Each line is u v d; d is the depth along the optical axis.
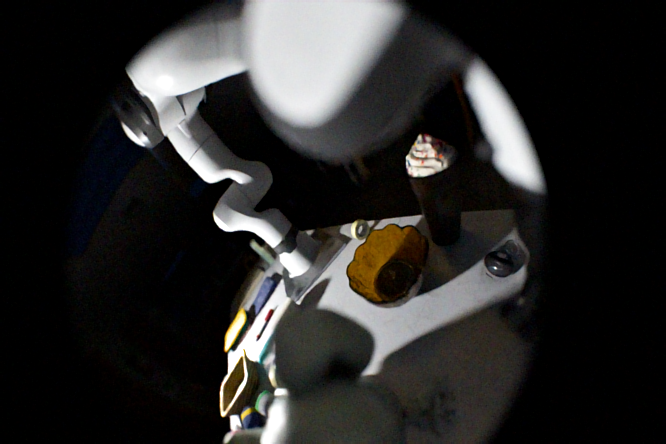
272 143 4.184
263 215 0.432
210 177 0.313
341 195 2.980
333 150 0.059
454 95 1.454
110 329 0.903
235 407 0.289
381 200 1.890
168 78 0.062
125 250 1.068
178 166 1.297
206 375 1.935
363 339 0.102
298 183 4.319
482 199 0.695
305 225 3.882
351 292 0.320
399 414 0.106
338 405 0.059
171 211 1.771
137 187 0.849
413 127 2.499
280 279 0.681
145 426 0.723
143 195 0.992
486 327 0.095
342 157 0.066
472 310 0.120
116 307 1.192
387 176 2.143
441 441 0.067
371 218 1.836
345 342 0.088
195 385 1.398
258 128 2.512
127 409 0.631
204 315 2.759
